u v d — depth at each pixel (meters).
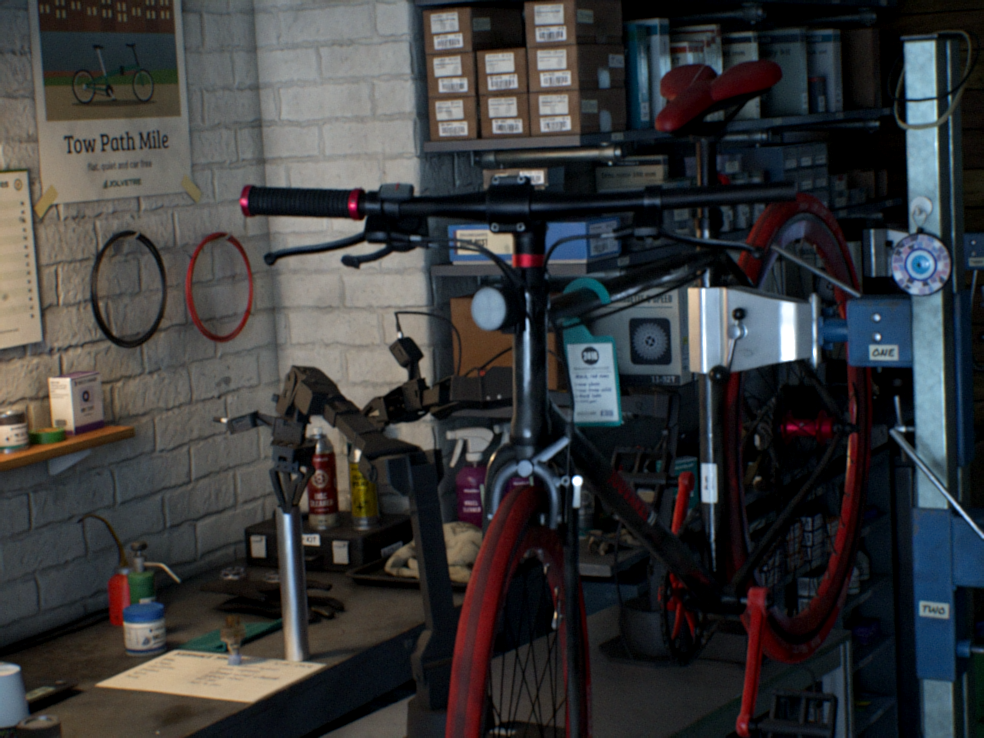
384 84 3.920
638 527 2.403
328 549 3.847
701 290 2.613
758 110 4.528
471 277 4.096
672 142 4.733
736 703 3.166
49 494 3.538
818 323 2.550
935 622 2.458
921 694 5.489
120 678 3.195
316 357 4.085
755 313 2.578
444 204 2.049
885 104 5.901
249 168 4.034
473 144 3.861
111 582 3.534
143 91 3.738
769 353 2.573
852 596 5.108
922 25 5.817
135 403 3.736
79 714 3.013
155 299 3.783
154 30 3.764
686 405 5.041
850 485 3.229
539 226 2.118
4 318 3.416
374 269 3.990
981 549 2.403
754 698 2.578
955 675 2.456
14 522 3.462
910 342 2.475
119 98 3.678
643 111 4.000
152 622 3.316
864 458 3.268
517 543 2.014
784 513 2.792
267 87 4.050
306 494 4.144
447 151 4.007
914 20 5.826
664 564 2.515
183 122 3.843
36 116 3.495
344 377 4.059
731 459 2.688
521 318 2.106
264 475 4.095
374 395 4.030
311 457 3.255
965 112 5.791
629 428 4.754
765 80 2.607
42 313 3.516
